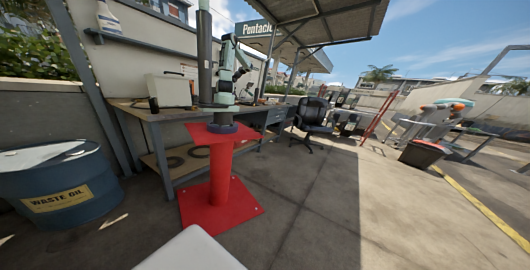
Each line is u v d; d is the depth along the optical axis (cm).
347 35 223.6
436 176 195.6
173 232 84.7
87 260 67.9
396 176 182.4
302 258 79.5
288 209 111.2
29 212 68.8
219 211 101.0
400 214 120.0
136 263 69.0
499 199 159.6
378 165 207.7
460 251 94.4
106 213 91.1
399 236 99.9
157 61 108.9
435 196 150.6
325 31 213.5
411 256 87.5
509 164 284.1
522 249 101.4
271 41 201.5
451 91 400.9
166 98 88.9
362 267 78.7
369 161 217.9
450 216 124.6
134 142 123.4
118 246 74.8
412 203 135.4
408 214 121.1
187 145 159.9
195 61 131.7
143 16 92.5
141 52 99.4
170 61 115.8
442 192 159.4
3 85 67.5
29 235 74.8
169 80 86.7
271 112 178.7
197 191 116.8
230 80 63.4
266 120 176.1
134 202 101.2
